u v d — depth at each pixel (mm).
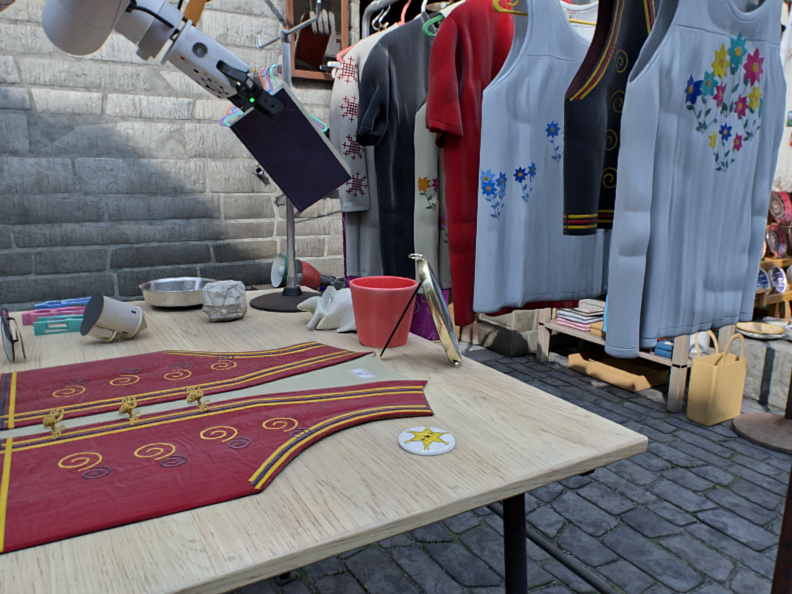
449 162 1235
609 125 1007
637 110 842
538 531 1751
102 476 520
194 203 2353
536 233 1202
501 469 552
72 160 2119
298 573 1554
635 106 841
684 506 1878
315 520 468
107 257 2235
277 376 778
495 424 650
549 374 3102
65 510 467
